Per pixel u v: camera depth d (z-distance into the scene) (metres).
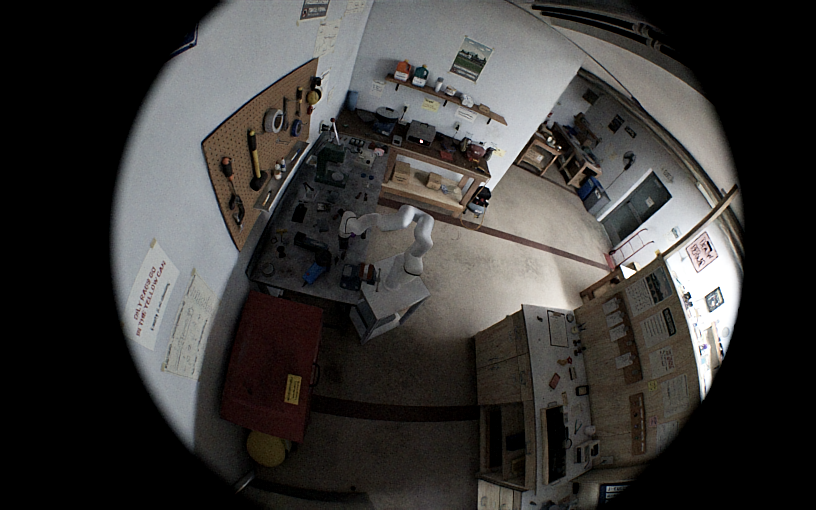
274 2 0.501
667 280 1.180
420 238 1.185
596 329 1.701
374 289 1.570
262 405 0.844
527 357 1.631
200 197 0.623
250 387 0.868
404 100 2.641
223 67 0.475
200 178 0.594
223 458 0.664
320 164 1.706
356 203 1.829
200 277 0.699
